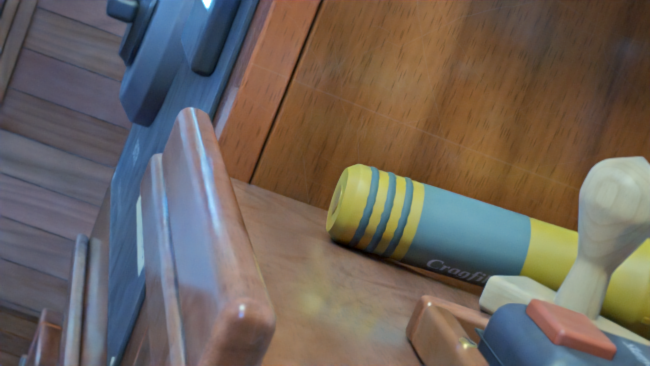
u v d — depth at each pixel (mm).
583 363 373
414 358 418
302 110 579
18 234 2750
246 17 608
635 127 605
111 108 2718
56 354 960
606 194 472
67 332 874
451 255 527
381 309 460
